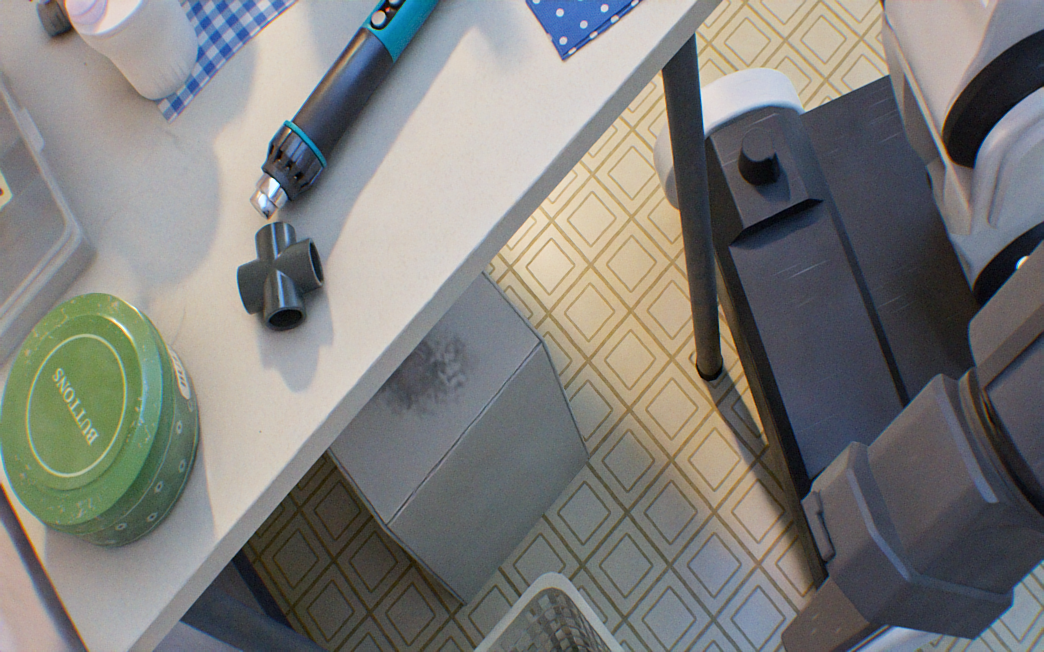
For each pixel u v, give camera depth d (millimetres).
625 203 1569
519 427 1242
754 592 1386
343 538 1509
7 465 713
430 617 1456
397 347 759
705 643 1380
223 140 825
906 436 427
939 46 826
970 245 1063
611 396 1494
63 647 760
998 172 840
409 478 1149
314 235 786
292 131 769
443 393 1168
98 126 854
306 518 1527
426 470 1148
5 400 728
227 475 747
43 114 871
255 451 748
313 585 1498
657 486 1449
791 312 1279
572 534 1452
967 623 459
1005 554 432
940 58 828
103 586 741
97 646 730
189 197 817
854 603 422
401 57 815
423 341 1189
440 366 1177
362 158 796
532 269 1567
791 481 1254
